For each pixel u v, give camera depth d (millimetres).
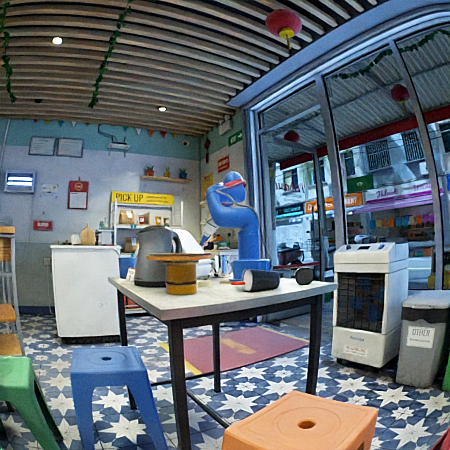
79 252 2217
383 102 2901
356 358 1509
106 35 1864
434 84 2234
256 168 3221
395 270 1449
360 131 3754
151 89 2835
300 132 4174
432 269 2391
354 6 1444
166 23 1814
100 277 2281
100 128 3660
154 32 1918
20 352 1189
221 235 3764
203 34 1972
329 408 543
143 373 847
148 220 3568
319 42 1971
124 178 3782
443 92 2262
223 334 2603
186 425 617
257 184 3202
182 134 4283
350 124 3639
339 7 1522
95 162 3596
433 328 1054
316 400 598
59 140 3354
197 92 2964
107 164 3678
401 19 1362
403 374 1156
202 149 4336
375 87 2676
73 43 1861
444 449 167
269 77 2620
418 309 1153
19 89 2358
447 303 1018
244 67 2528
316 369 865
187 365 1846
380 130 3461
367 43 1801
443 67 1901
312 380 853
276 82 2712
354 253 1632
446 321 1005
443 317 1012
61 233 3293
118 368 842
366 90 2809
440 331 1015
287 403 604
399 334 1467
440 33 1452
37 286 3050
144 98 3106
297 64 2351
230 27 1926
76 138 3482
